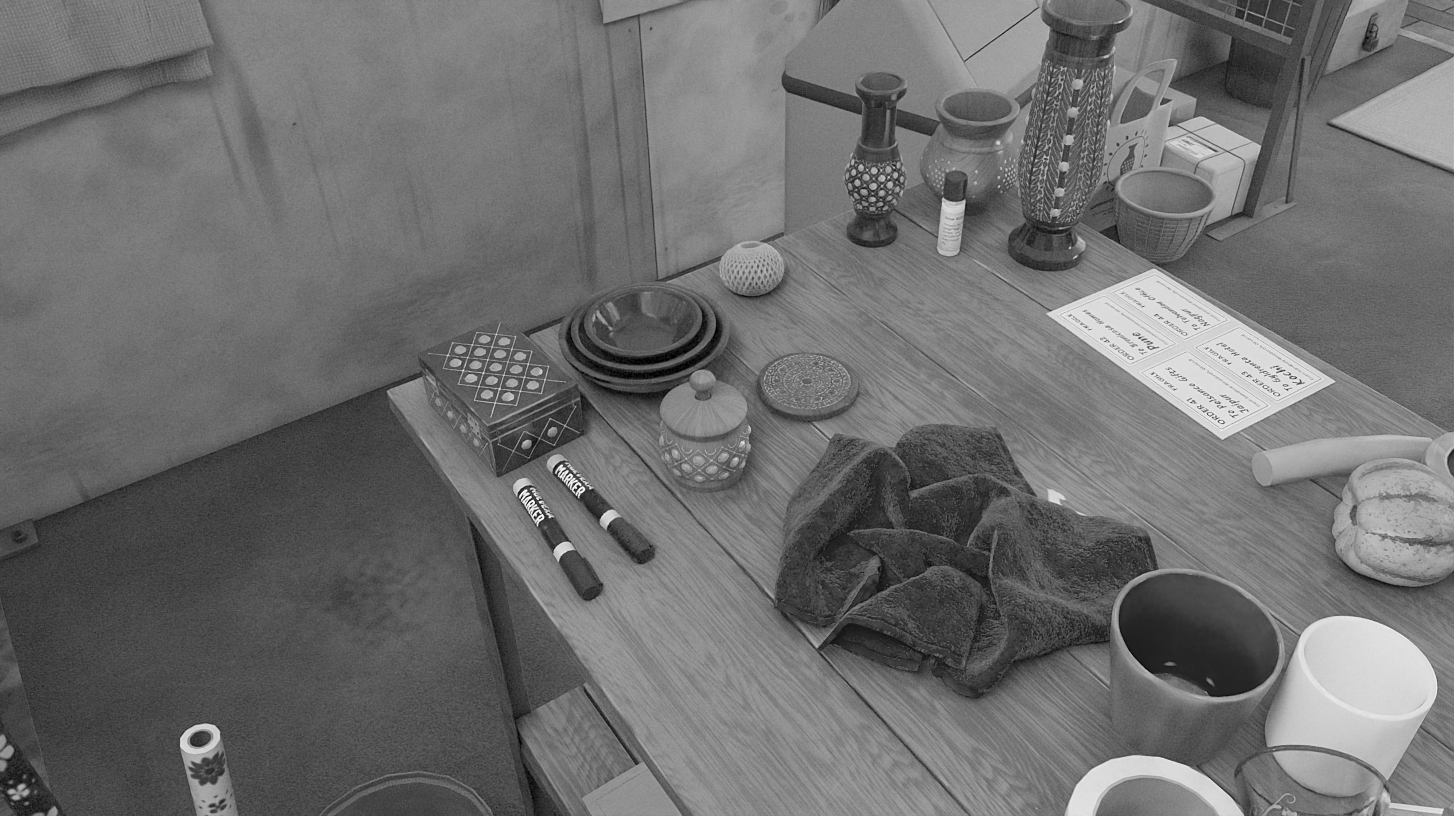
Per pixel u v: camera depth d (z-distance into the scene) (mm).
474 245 2363
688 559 963
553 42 2227
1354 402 1094
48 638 1939
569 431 1066
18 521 2127
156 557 2072
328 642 1921
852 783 805
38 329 1969
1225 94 3334
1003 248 1302
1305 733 758
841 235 1330
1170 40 3293
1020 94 1971
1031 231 1267
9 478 2075
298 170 2078
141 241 1989
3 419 2015
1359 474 914
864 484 948
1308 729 754
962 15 1897
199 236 2040
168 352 2119
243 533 2111
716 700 858
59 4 1663
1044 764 813
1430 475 893
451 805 1432
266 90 1975
